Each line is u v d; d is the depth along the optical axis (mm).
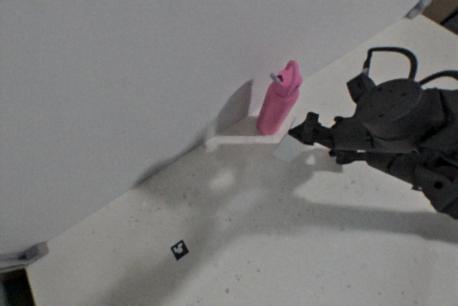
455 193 240
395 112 200
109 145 314
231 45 299
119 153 347
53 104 208
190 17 223
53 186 311
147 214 470
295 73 345
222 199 482
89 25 172
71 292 411
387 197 481
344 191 487
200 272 423
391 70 638
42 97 196
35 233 390
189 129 431
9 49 153
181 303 402
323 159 520
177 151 483
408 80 202
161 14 201
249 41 317
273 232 452
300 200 480
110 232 455
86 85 213
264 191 489
